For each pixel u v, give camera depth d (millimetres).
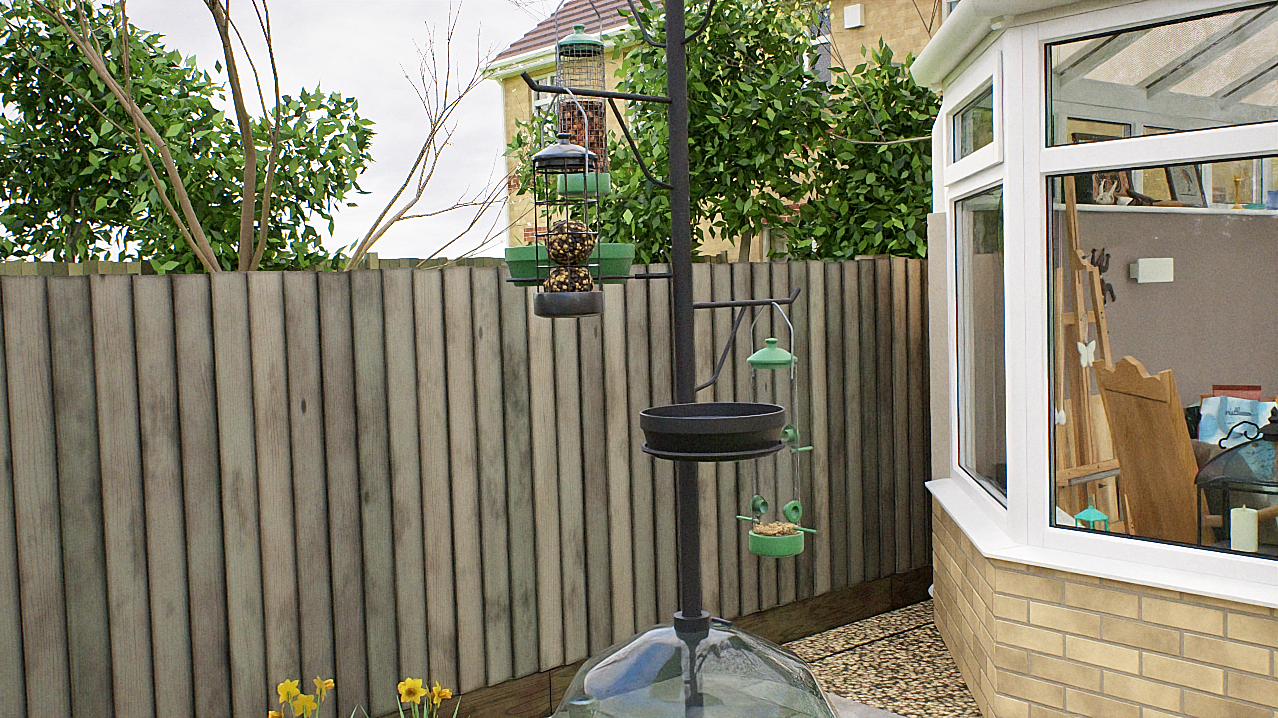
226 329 3281
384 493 3601
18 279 2953
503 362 3843
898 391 5097
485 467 3811
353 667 3548
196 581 3244
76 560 3053
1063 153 3437
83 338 3057
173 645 3216
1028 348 3560
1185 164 3197
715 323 4417
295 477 3411
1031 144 3512
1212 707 3143
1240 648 3079
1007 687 3609
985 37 3857
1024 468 3594
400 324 3615
